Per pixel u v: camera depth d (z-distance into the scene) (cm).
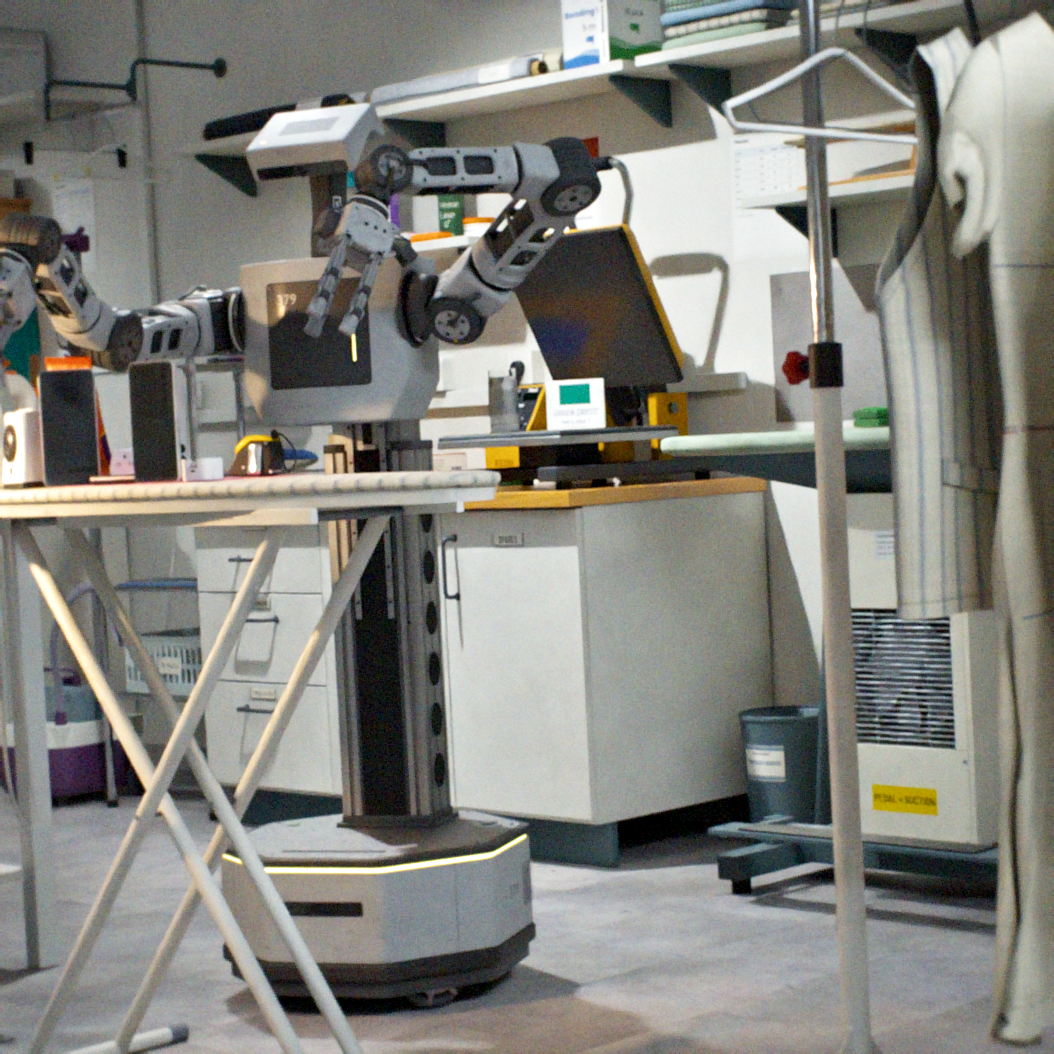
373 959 389.2
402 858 389.9
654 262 570.7
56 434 342.4
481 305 390.8
